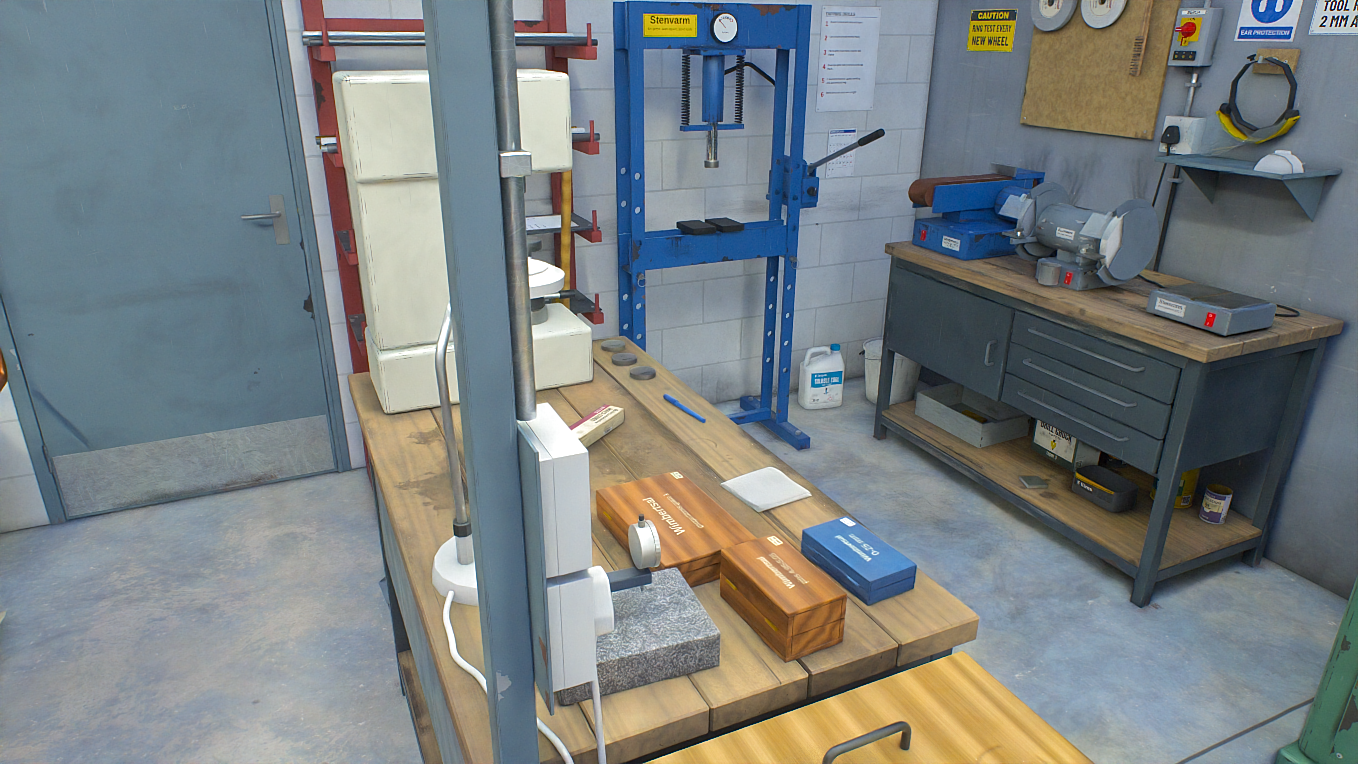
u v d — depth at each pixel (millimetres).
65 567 2793
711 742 927
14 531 2991
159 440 3089
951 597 1207
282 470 3309
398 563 1754
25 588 2687
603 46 3279
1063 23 3223
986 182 3273
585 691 1011
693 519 1299
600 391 1890
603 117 3372
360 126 1565
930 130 4006
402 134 1599
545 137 1712
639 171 3080
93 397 2954
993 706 979
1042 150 3451
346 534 2987
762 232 3398
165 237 2883
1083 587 2728
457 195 654
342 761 2060
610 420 1689
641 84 2975
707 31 3026
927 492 3287
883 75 3842
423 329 1750
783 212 3864
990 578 2770
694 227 3271
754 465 1571
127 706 2222
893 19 3767
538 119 1695
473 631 1132
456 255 669
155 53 2703
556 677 803
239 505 3164
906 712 970
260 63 2829
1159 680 2336
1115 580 2764
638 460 1587
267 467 3282
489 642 806
